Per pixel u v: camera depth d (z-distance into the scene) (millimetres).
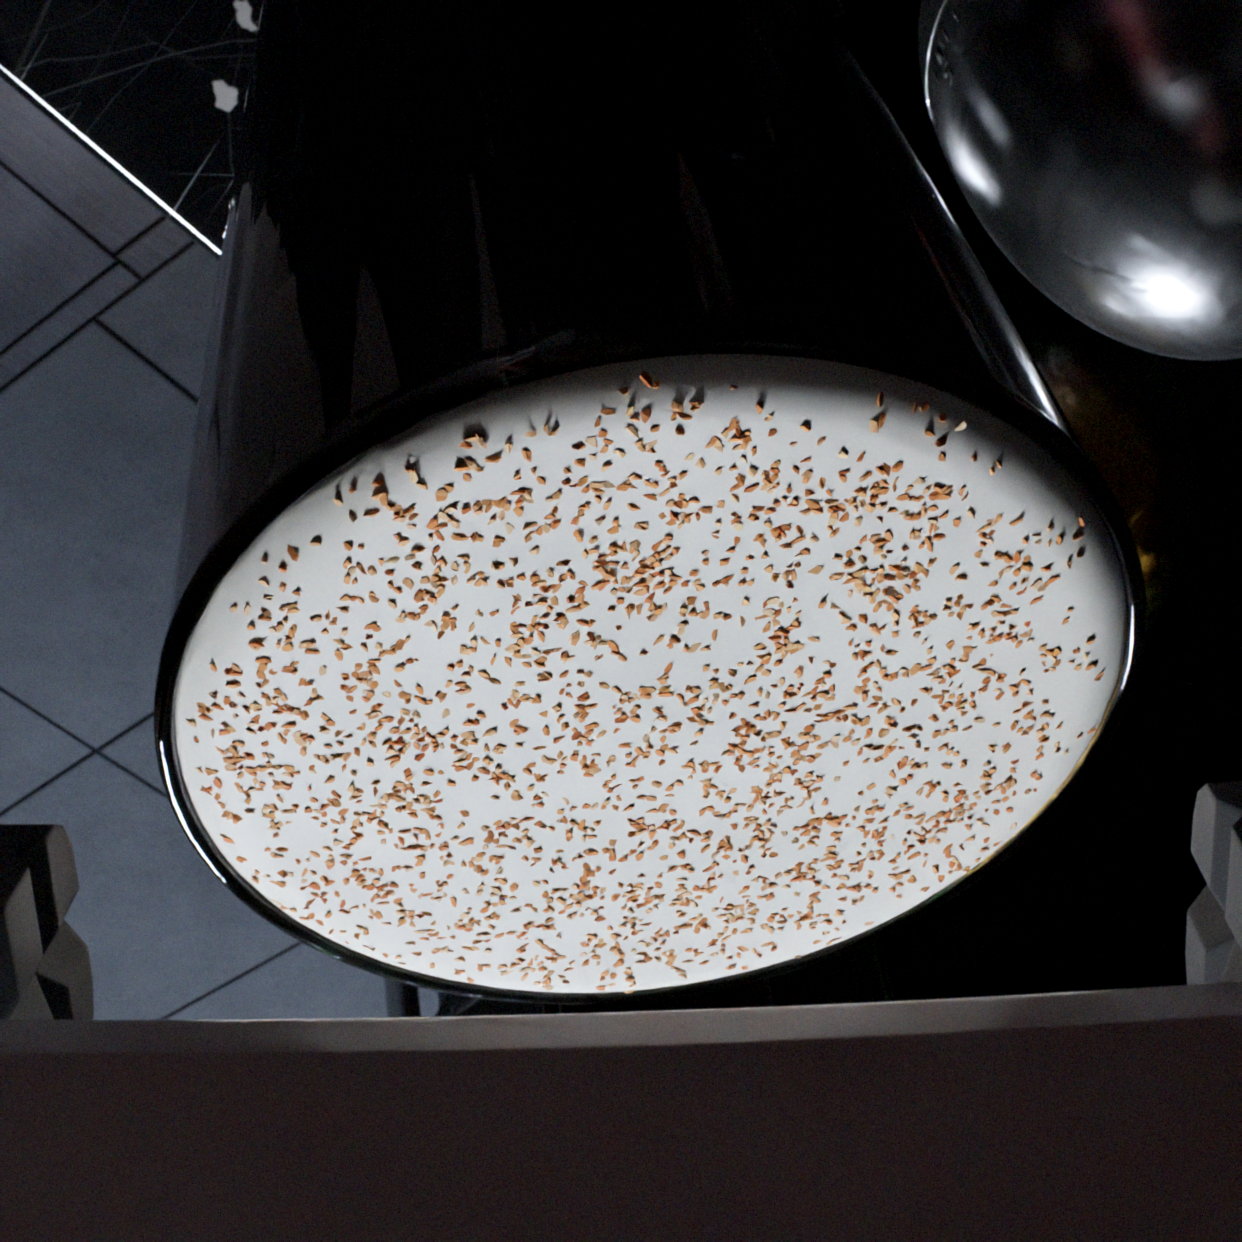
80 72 312
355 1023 106
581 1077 98
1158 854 494
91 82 314
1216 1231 84
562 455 175
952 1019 102
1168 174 260
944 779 212
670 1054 100
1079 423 305
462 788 203
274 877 210
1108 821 482
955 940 405
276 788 200
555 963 226
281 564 181
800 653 195
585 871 214
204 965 1947
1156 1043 98
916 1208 87
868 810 213
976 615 195
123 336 1430
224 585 184
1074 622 198
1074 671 204
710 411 174
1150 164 261
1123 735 460
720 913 223
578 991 232
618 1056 100
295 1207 89
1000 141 277
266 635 186
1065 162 268
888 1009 105
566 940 223
